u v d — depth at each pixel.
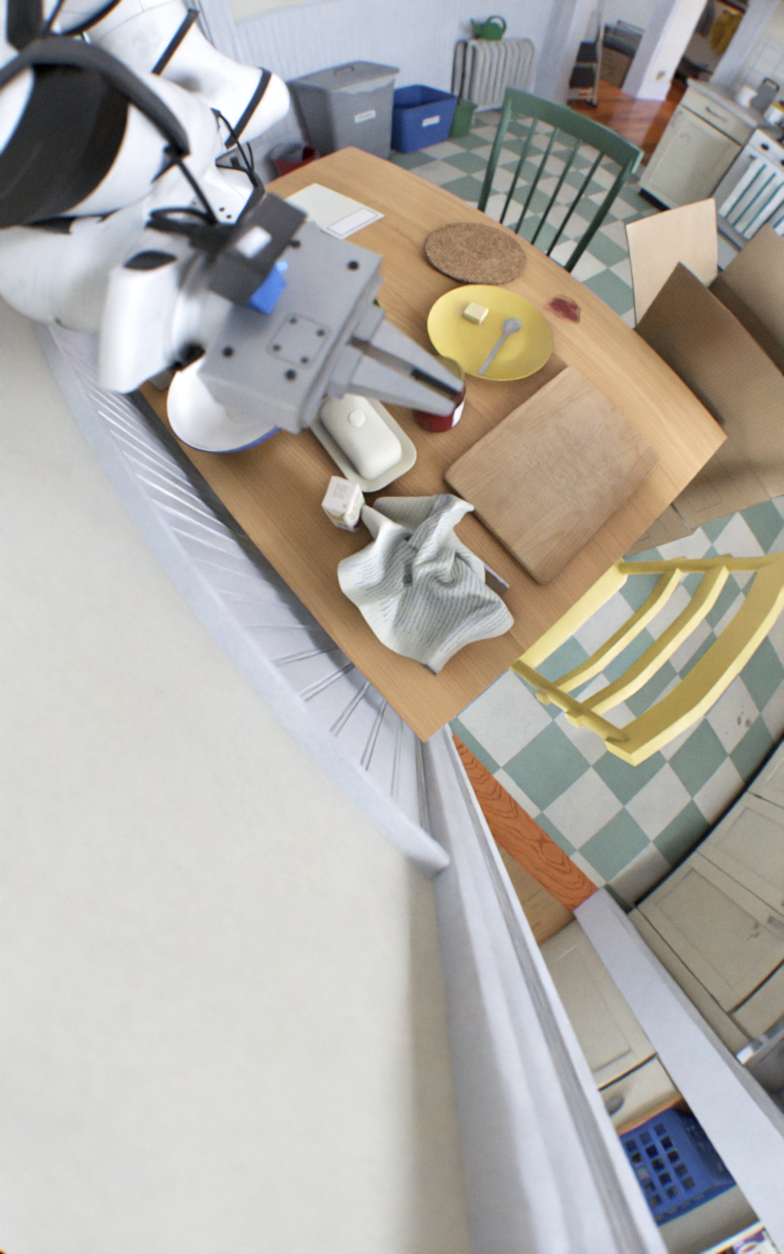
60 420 0.270
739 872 0.940
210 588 0.305
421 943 0.200
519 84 1.176
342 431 0.533
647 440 0.585
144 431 0.538
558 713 1.310
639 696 1.312
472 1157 0.064
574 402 0.568
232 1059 0.066
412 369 0.233
